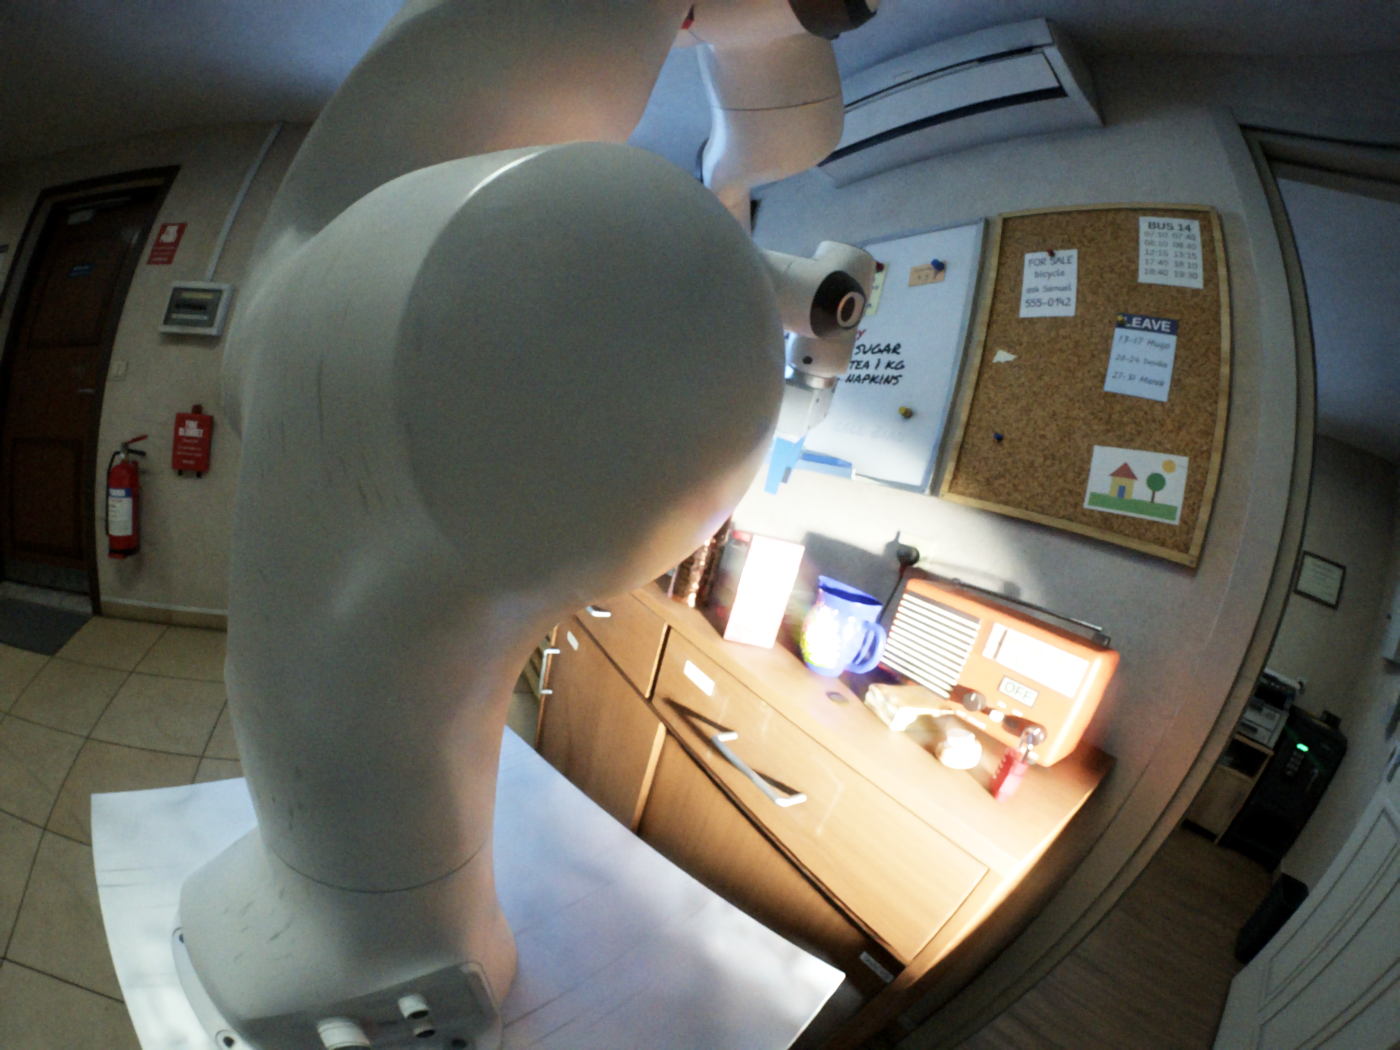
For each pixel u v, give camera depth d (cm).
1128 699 53.8
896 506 93.4
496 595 8.1
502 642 10.9
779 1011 22.1
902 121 74.2
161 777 79.1
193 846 19.5
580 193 5.3
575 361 5.7
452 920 16.2
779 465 70.7
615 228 5.5
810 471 104.6
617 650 95.5
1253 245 30.8
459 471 5.9
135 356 107.9
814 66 22.7
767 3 13.7
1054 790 42.6
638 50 9.9
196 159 84.6
